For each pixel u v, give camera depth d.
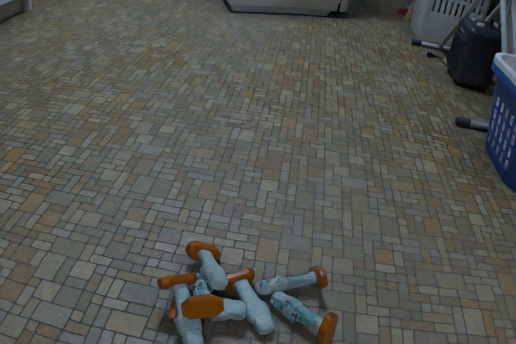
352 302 0.676
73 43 1.521
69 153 0.943
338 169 0.988
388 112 1.264
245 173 0.942
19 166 0.885
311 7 2.048
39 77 1.260
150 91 1.229
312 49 1.660
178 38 1.629
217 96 1.237
